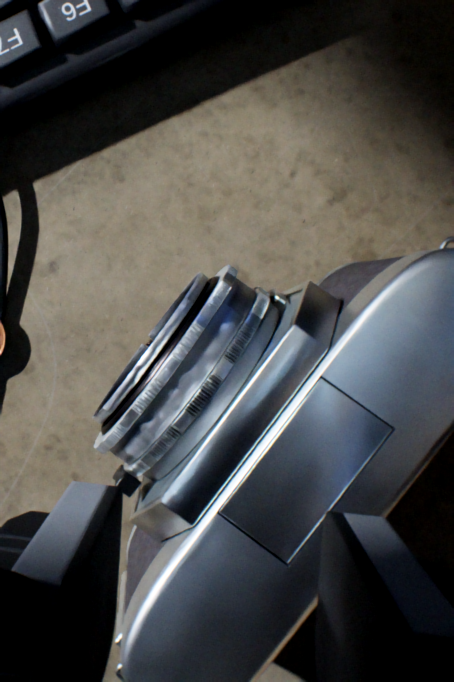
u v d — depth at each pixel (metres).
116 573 0.102
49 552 0.075
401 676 0.062
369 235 0.262
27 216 0.278
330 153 0.264
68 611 0.068
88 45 0.256
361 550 0.081
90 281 0.275
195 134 0.270
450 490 0.259
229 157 0.269
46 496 0.277
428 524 0.260
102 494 0.096
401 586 0.071
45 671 0.063
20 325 0.279
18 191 0.279
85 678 0.077
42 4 0.253
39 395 0.278
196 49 0.270
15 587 0.064
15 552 0.085
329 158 0.264
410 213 0.260
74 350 0.276
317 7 0.265
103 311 0.275
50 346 0.277
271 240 0.267
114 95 0.274
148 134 0.272
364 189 0.262
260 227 0.267
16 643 0.054
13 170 0.279
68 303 0.276
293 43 0.266
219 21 0.263
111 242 0.274
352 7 0.263
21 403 0.279
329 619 0.090
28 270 0.278
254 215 0.267
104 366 0.274
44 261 0.277
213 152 0.269
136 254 0.273
